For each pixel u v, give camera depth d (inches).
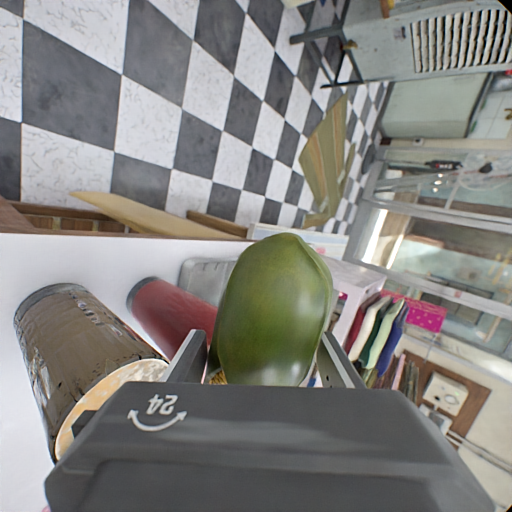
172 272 13.51
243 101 49.11
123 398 3.00
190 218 46.93
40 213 25.06
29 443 10.65
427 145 112.46
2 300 8.30
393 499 2.04
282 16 49.56
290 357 4.52
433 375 109.68
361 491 2.10
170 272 13.40
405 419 2.63
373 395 2.94
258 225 36.38
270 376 4.56
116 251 10.72
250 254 4.68
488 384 103.06
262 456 2.32
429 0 38.16
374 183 126.72
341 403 2.84
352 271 21.28
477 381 105.10
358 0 44.36
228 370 4.68
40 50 26.25
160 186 41.74
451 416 110.38
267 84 52.50
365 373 17.76
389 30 44.12
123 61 32.04
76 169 31.96
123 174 36.56
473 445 105.62
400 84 102.39
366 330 16.27
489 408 103.20
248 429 2.56
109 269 10.74
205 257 15.09
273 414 2.73
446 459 2.26
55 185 30.86
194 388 3.13
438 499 2.23
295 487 2.14
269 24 47.71
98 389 5.58
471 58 46.59
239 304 4.48
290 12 50.77
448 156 117.25
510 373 110.94
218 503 2.04
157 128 38.08
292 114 62.48
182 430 2.57
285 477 2.21
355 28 45.40
